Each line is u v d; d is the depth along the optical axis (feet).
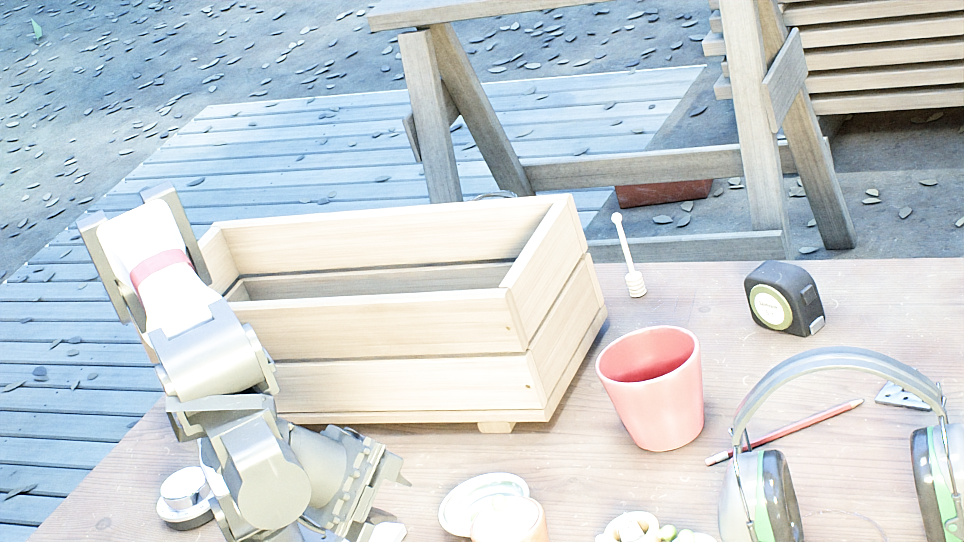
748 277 6.088
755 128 10.058
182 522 6.137
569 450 5.875
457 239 6.504
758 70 9.937
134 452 6.775
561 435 5.969
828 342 5.969
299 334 6.197
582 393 6.162
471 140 14.993
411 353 6.034
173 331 4.325
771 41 10.339
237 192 15.574
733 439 4.797
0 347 14.212
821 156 10.919
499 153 11.854
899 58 12.107
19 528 11.579
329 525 4.420
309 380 6.309
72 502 6.583
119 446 6.853
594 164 11.809
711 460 5.547
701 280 6.602
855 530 5.067
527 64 16.121
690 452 5.654
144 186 16.420
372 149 15.523
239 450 4.094
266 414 4.210
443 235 6.520
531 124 14.938
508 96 15.610
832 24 12.317
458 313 5.845
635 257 10.632
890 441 5.384
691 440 5.696
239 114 17.359
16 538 11.478
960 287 6.018
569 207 6.225
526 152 14.418
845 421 5.545
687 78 14.739
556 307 6.086
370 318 6.017
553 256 6.081
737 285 6.488
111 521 6.377
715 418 5.778
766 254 10.227
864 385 5.685
